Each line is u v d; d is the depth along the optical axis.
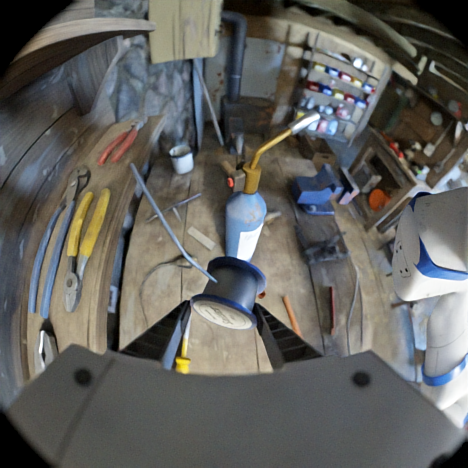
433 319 0.150
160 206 0.551
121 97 0.332
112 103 0.315
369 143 1.472
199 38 0.351
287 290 0.463
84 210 0.166
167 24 0.257
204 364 0.355
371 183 1.680
